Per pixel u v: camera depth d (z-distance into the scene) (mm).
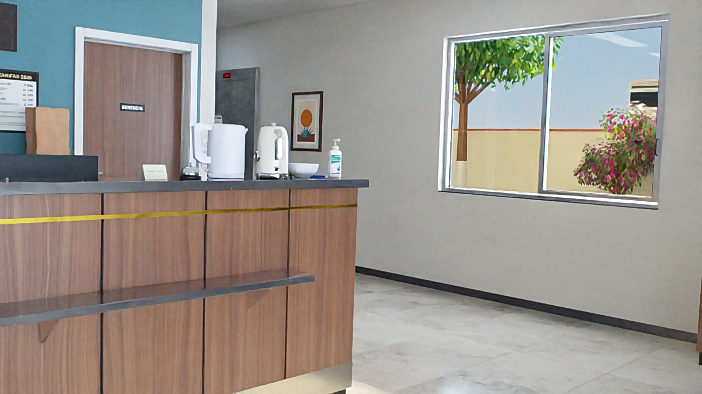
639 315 4989
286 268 2997
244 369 2884
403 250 6608
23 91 5001
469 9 5991
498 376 3887
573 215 5344
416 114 6450
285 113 7827
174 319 2631
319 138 7387
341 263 3242
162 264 2578
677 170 4773
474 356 4259
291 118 7713
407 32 6503
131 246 2484
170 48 5830
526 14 5592
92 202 2369
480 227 5968
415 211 6489
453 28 6120
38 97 5080
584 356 4326
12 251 2193
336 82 7215
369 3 6847
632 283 5021
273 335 2982
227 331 2809
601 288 5193
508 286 5780
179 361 2659
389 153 6706
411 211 6524
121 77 5662
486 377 3863
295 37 7670
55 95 5184
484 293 5940
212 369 2771
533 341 4645
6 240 2177
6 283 2186
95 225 2383
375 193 6853
